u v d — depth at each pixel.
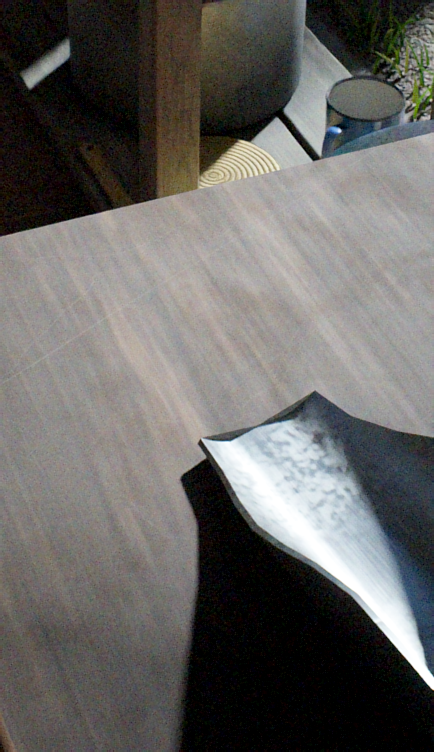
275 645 0.390
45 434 0.441
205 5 1.851
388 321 0.478
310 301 0.484
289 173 0.532
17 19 2.181
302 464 0.432
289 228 0.510
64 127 1.995
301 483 0.427
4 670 0.382
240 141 1.955
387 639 0.348
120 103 1.981
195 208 0.517
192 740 0.369
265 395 0.454
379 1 2.463
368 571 0.405
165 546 0.412
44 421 0.444
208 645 0.389
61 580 0.403
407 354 0.468
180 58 1.629
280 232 0.509
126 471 0.431
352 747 0.369
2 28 2.163
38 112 2.033
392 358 0.466
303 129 2.004
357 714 0.375
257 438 0.439
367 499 0.423
